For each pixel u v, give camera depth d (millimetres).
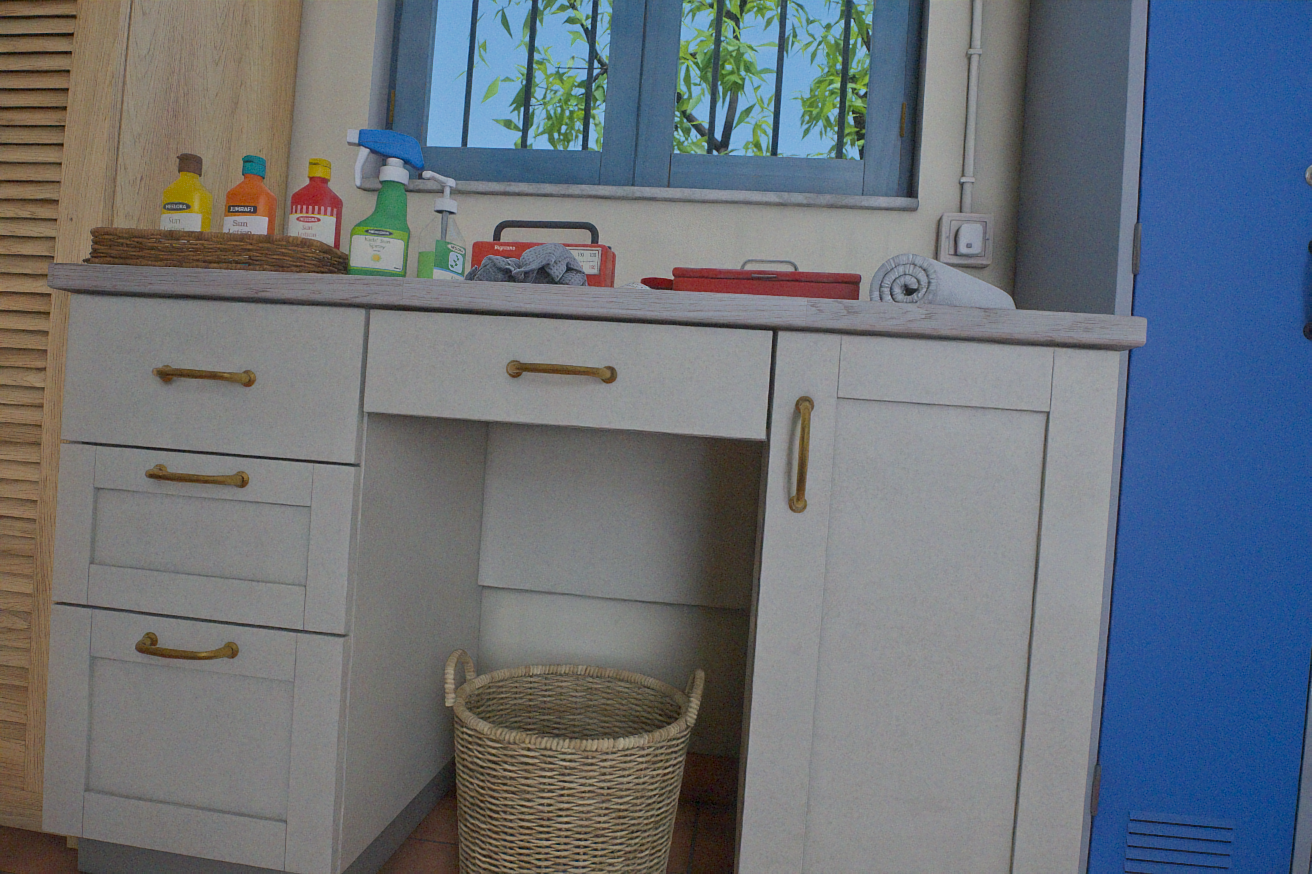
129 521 1035
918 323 899
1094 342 880
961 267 1419
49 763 1038
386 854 1182
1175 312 982
